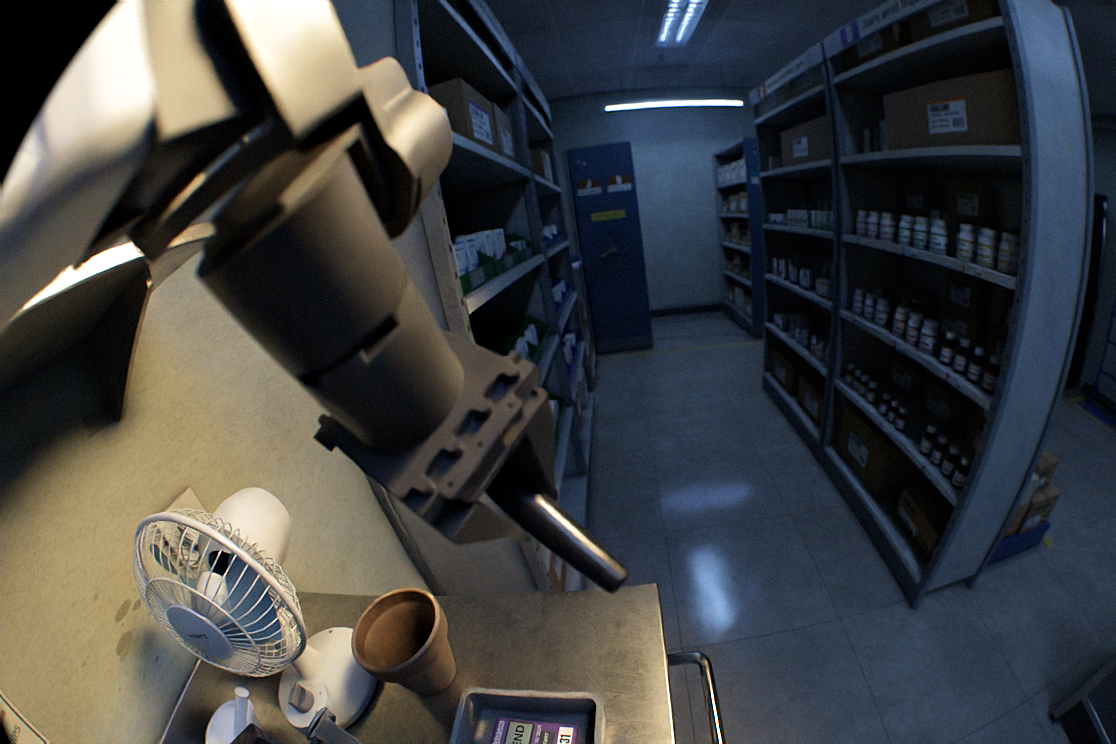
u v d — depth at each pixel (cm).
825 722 98.9
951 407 126.3
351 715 34.5
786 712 105.0
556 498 24.4
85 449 18.0
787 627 131.6
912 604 123.7
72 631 11.5
